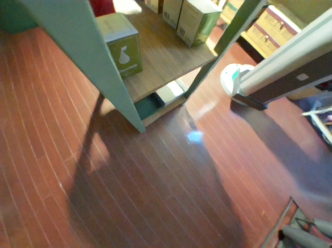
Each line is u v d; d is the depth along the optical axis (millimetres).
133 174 581
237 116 804
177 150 658
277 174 718
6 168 466
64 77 676
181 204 572
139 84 235
